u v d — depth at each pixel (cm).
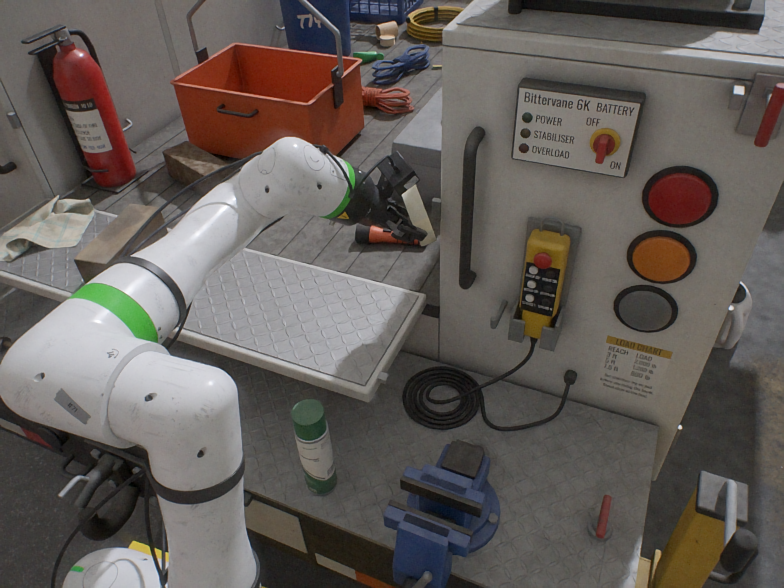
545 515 126.5
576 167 107.8
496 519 123.3
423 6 315.3
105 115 180.8
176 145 194.5
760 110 93.3
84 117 178.1
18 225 173.2
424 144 169.4
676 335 125.4
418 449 139.5
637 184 109.0
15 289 187.6
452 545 104.0
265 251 166.9
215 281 151.7
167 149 192.8
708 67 93.1
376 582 136.9
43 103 179.3
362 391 124.6
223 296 147.4
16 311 180.0
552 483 131.8
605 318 130.0
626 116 98.9
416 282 154.4
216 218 96.4
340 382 126.4
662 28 101.4
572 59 100.4
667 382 133.9
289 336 136.5
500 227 126.5
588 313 131.0
